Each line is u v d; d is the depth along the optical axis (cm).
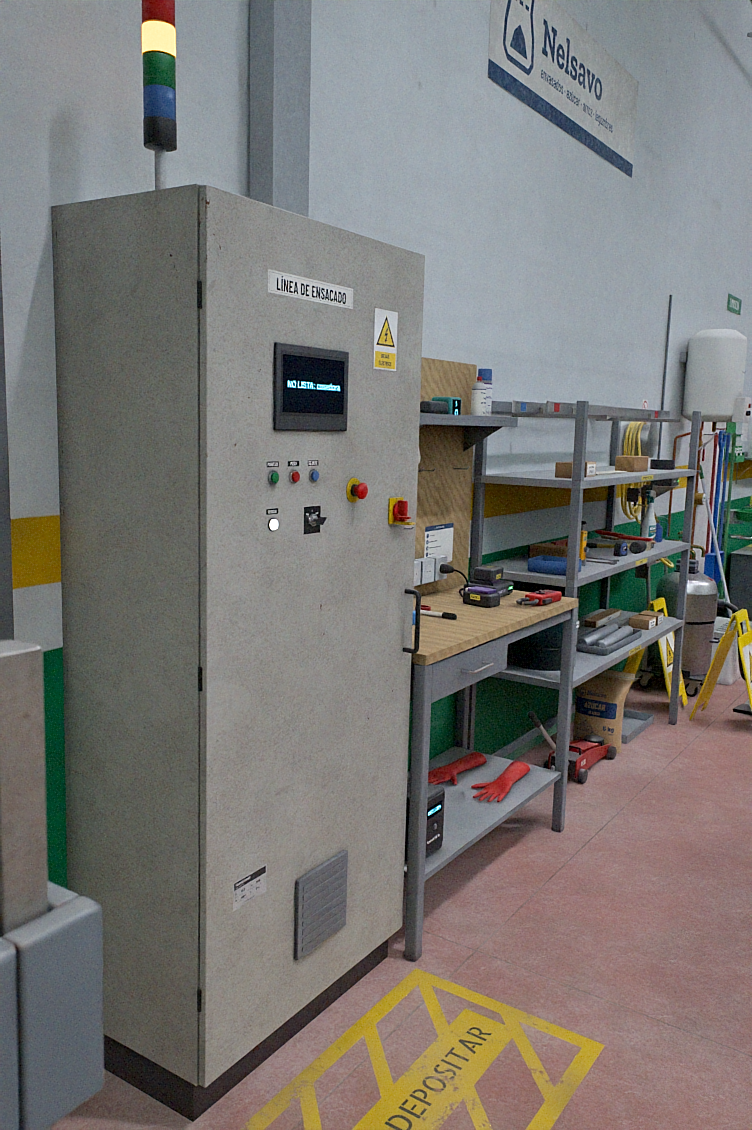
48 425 201.8
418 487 329.7
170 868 198.8
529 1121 207.9
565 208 411.9
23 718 56.3
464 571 365.5
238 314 183.5
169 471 186.1
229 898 200.4
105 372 193.2
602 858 334.3
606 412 405.6
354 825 238.9
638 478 396.6
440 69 316.0
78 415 199.4
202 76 228.1
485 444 364.1
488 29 339.6
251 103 239.2
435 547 344.3
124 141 210.8
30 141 191.4
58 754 213.4
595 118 427.6
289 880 217.9
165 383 184.0
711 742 462.3
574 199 418.8
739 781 412.0
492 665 280.5
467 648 273.0
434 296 328.3
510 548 402.6
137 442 190.2
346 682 228.9
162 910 201.7
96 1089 61.3
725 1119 210.7
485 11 336.5
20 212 191.1
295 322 198.2
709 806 383.5
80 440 199.9
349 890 240.2
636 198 483.2
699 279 591.6
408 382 237.9
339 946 239.1
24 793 56.9
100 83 204.0
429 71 310.5
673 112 515.7
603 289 459.3
